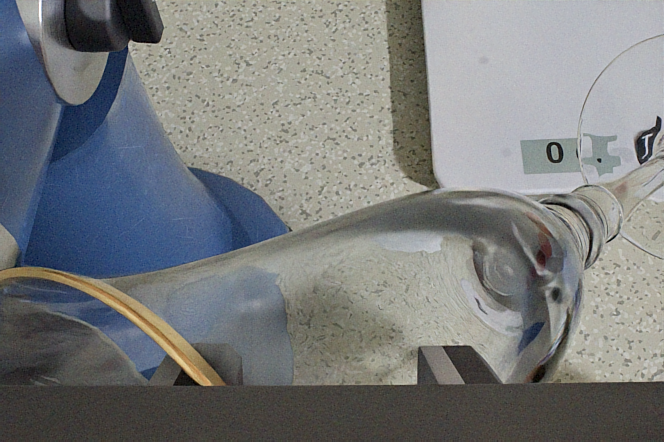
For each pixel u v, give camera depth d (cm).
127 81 43.7
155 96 68.1
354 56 68.7
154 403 7.1
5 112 30.8
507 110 63.9
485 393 7.3
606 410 7.0
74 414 6.9
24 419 6.8
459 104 64.3
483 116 63.8
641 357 57.9
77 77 35.3
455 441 6.5
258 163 65.3
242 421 6.8
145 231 49.6
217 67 68.9
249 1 71.4
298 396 7.3
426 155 64.8
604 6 67.2
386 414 7.0
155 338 11.5
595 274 60.4
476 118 63.8
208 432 6.6
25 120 31.8
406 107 66.6
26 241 33.1
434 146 63.0
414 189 63.8
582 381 57.5
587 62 65.2
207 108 67.4
